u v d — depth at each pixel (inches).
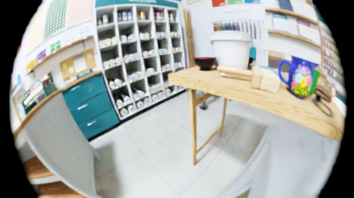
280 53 39.50
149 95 65.97
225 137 41.57
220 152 35.38
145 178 28.86
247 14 45.63
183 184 26.43
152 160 35.88
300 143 2.34
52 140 10.03
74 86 32.39
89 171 20.29
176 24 65.61
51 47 20.71
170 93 78.43
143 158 36.80
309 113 4.14
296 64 5.44
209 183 25.36
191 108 20.58
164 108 70.40
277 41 39.63
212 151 36.56
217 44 16.91
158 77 71.15
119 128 55.13
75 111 35.06
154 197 22.57
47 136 8.59
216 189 22.96
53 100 14.20
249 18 46.51
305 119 4.63
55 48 25.27
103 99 45.47
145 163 34.65
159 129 52.11
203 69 18.85
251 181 5.17
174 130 50.37
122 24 41.51
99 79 41.28
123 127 55.78
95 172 28.04
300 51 27.34
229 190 7.49
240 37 13.37
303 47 23.65
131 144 43.83
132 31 50.39
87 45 43.28
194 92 19.35
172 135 47.44
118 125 57.76
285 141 2.97
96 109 43.74
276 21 30.74
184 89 90.00
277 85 7.67
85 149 25.25
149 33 57.71
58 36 23.35
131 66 71.11
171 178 28.76
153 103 69.87
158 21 52.68
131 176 29.23
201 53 95.71
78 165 16.47
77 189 9.99
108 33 47.21
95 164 31.72
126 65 68.14
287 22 24.16
